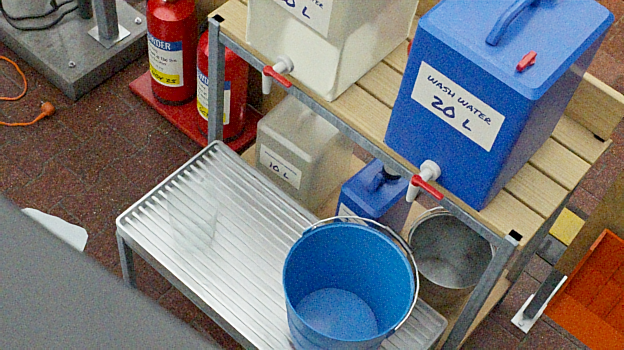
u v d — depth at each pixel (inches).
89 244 96.39
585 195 107.91
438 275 91.54
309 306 77.31
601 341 84.63
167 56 99.74
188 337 13.45
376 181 83.84
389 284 73.67
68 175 101.33
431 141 64.41
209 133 88.14
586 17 59.29
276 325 76.24
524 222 66.14
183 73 102.74
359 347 68.08
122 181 101.67
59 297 12.02
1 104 106.22
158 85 104.87
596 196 108.02
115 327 12.55
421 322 77.98
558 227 102.37
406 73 61.64
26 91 107.86
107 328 12.45
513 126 57.46
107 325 12.46
